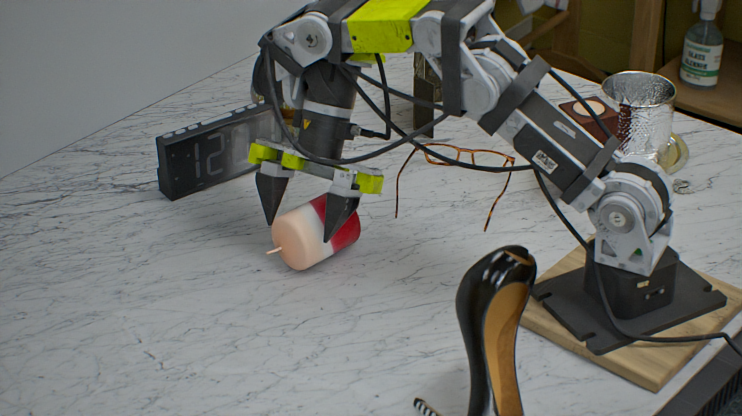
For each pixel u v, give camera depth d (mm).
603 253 1364
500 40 1337
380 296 1466
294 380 1350
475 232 1568
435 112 1813
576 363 1366
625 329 1370
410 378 1349
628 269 1358
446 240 1555
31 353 1393
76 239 1569
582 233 1563
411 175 1677
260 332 1416
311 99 1456
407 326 1420
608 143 1364
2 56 1615
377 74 1910
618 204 1319
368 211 1609
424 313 1439
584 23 3685
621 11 3587
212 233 1575
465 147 1733
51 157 1727
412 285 1482
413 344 1395
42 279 1503
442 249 1540
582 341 1369
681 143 1726
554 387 1335
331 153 1460
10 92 1645
